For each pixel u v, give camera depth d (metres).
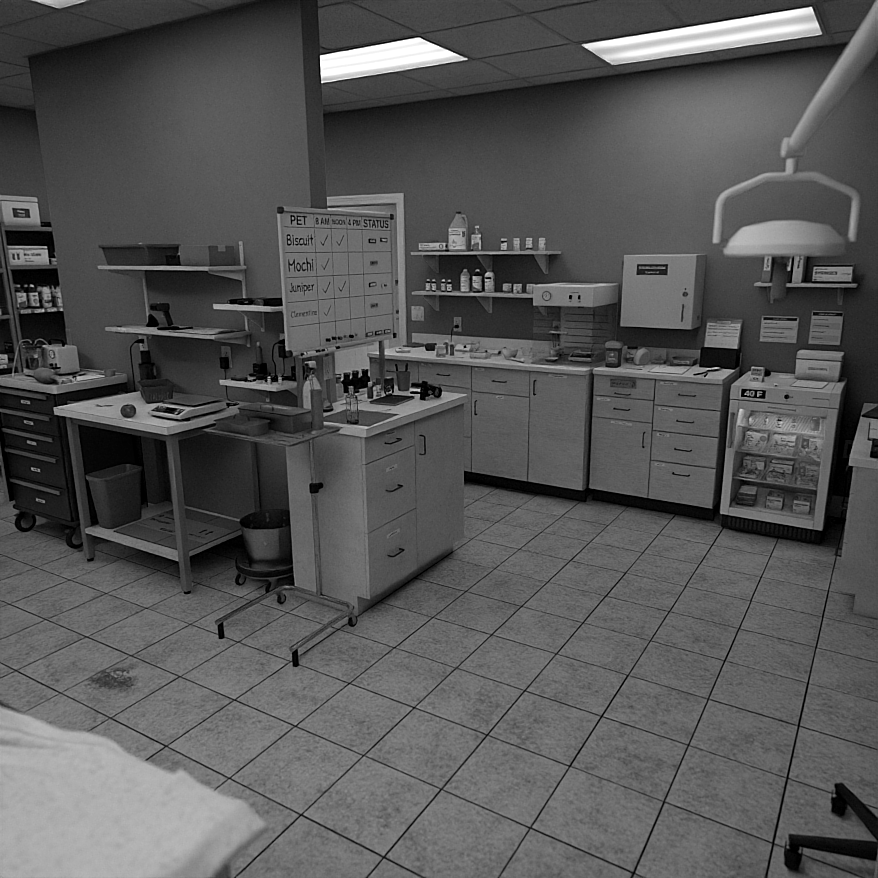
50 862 0.916
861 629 3.291
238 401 3.970
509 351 5.112
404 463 3.492
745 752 2.494
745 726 2.629
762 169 4.463
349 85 5.030
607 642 3.191
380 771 2.413
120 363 4.448
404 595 3.639
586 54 4.289
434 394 3.767
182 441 4.300
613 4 3.423
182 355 4.137
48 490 4.192
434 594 3.647
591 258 5.130
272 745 2.545
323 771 2.416
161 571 3.942
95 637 3.271
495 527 4.522
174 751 2.521
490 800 2.283
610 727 2.626
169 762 2.467
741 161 4.513
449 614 3.446
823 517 4.135
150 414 3.592
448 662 3.045
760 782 2.355
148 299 4.187
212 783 2.367
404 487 3.518
